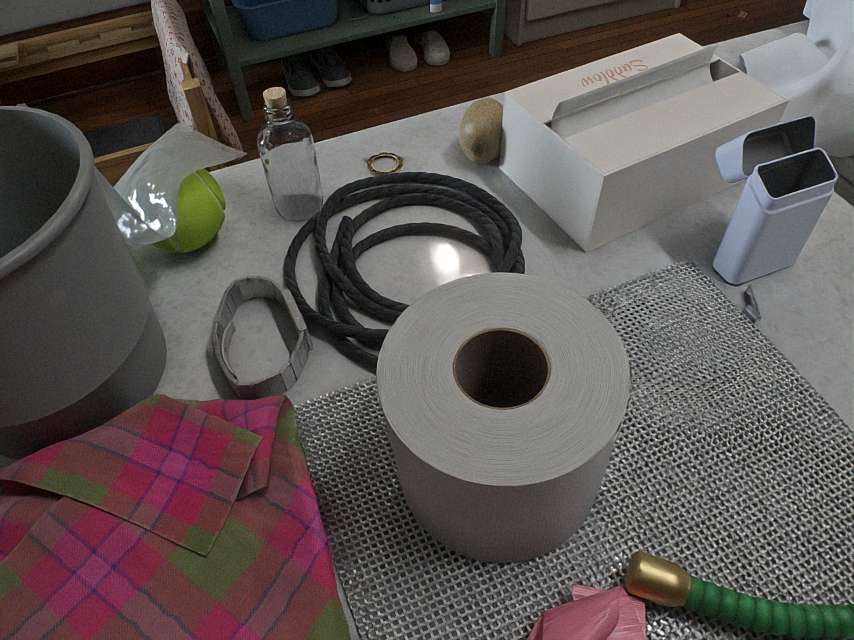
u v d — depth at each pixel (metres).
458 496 0.269
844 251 0.463
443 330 0.298
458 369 0.298
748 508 0.344
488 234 0.483
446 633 0.309
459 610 0.316
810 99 0.547
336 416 0.386
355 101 2.352
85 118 2.340
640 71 0.492
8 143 0.356
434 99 2.345
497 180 0.522
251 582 0.322
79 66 2.376
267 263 0.470
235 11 2.364
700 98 0.468
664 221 0.487
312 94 2.349
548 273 0.457
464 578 0.324
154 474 0.349
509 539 0.298
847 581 0.318
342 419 0.384
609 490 0.353
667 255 0.465
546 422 0.265
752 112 0.456
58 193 0.381
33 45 2.108
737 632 0.305
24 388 0.317
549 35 2.608
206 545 0.330
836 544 0.330
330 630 0.298
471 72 2.457
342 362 0.413
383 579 0.325
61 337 0.313
